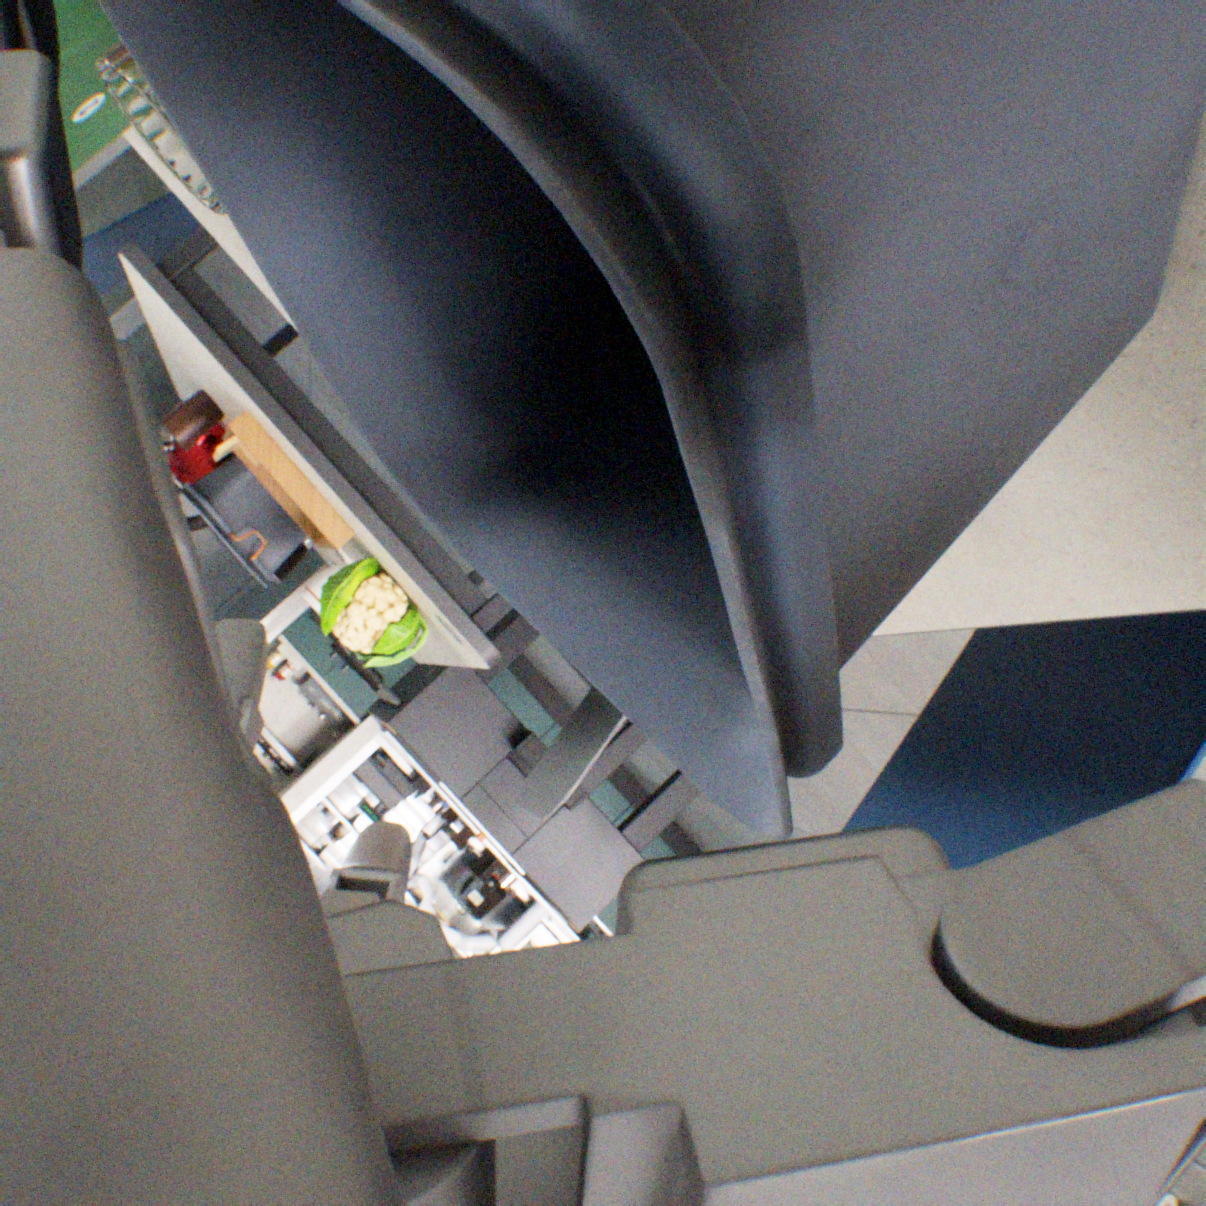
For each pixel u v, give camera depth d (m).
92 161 5.037
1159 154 0.253
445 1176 0.088
